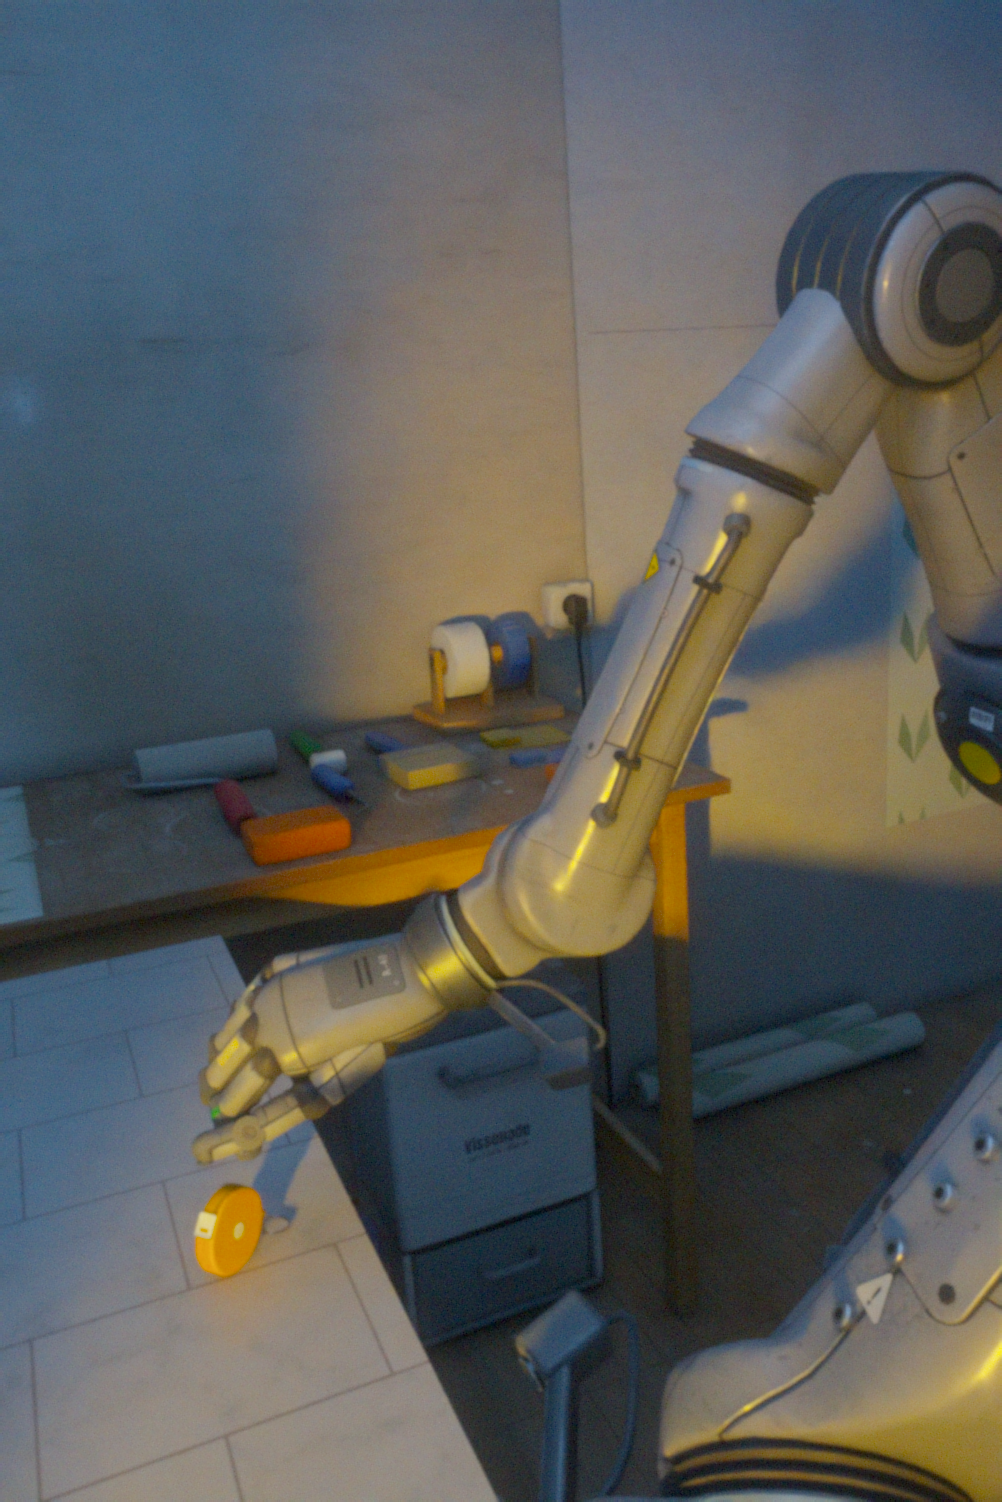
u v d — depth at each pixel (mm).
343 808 1497
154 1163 824
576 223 1859
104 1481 575
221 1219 693
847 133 2012
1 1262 734
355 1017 620
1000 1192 263
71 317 1611
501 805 1467
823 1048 2278
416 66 1717
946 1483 281
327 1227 746
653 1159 1755
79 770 1746
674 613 575
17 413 1611
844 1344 282
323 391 1766
